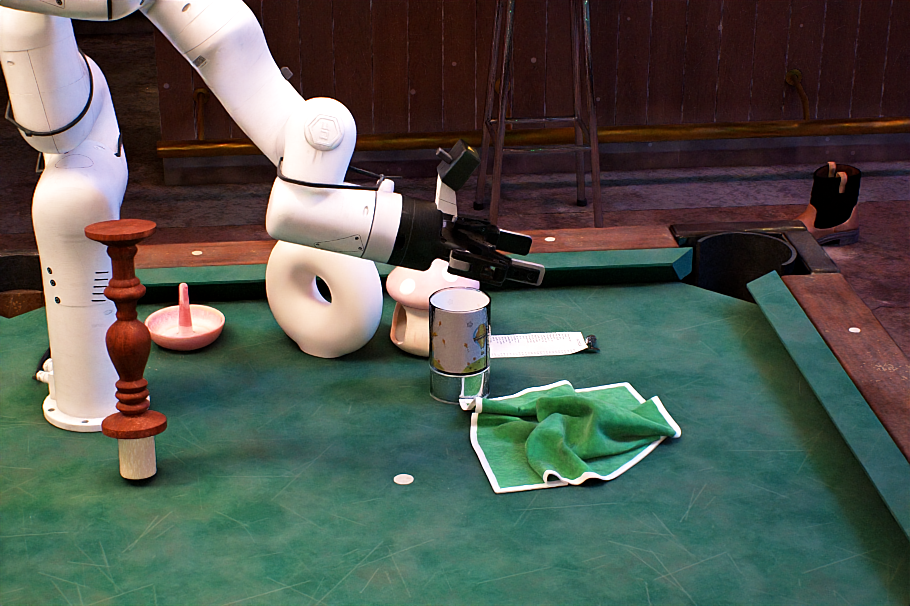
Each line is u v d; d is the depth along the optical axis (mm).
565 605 1720
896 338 4068
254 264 2411
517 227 4713
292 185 1793
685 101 5055
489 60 4634
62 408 2069
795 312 2263
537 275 1830
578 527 1854
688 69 5017
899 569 1779
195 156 4787
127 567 1784
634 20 4941
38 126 1916
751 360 2224
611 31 4947
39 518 1872
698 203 4878
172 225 4729
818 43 5024
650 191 4966
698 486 1933
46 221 1952
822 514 1878
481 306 2124
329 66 4906
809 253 2437
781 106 5092
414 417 2083
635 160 5123
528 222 4747
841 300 2294
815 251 2444
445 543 1825
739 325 2321
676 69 5013
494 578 1764
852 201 4546
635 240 2487
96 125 2041
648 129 4886
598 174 4530
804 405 2110
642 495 1915
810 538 1833
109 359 2037
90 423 2047
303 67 4900
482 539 1832
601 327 2316
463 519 1869
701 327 2315
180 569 1780
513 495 1915
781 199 4906
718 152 5139
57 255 1974
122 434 1897
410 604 1722
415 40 4901
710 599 1730
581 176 4814
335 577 1766
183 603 1724
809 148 5163
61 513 1881
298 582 1758
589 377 2180
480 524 1860
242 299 2400
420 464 1979
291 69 4899
